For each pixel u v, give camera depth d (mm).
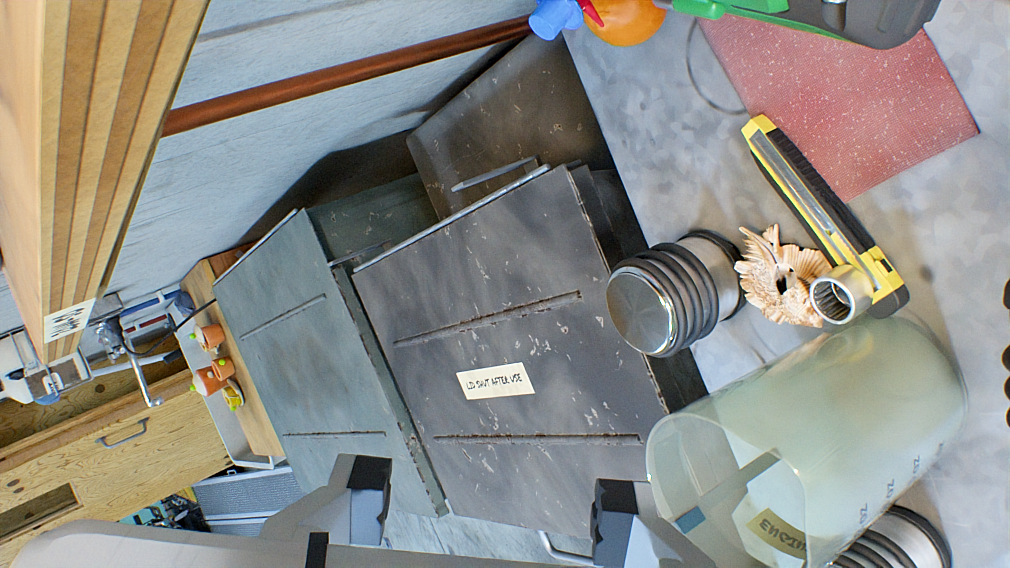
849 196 530
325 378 1543
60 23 79
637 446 815
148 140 130
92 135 116
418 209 1404
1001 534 530
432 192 1314
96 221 168
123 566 175
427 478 1338
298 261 1419
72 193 140
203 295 2123
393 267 1118
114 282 1811
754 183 590
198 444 4037
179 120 645
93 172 134
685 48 594
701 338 628
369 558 185
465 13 930
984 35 428
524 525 1089
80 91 98
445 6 876
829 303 547
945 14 441
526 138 1064
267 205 1657
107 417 3463
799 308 557
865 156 510
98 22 82
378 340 1341
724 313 624
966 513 547
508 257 876
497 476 1100
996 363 493
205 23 659
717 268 611
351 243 1342
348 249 1338
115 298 1940
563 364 867
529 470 1020
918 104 471
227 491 6943
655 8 571
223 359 2112
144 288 2134
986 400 507
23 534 3699
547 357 888
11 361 1822
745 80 560
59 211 148
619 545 227
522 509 1076
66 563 174
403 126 1431
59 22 78
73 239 175
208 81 797
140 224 1323
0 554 3703
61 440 3365
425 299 1076
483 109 1117
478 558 190
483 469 1128
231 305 1903
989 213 463
